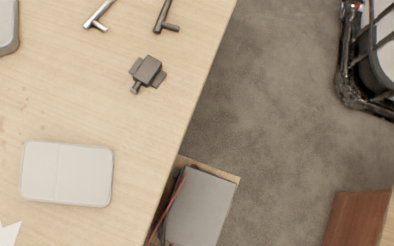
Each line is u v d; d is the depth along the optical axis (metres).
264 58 1.454
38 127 0.399
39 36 0.426
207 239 0.568
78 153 0.387
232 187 0.596
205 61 0.453
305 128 1.408
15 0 0.421
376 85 1.242
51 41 0.427
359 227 1.084
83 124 0.409
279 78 1.442
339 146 1.414
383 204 0.998
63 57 0.425
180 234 0.563
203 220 0.575
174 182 0.666
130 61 0.437
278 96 1.422
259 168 1.337
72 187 0.376
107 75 0.428
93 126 0.411
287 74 1.453
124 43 0.442
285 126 1.395
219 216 0.580
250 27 1.480
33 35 0.425
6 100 0.399
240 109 1.382
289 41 1.495
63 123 0.406
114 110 0.419
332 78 1.487
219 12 0.475
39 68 0.416
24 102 0.403
